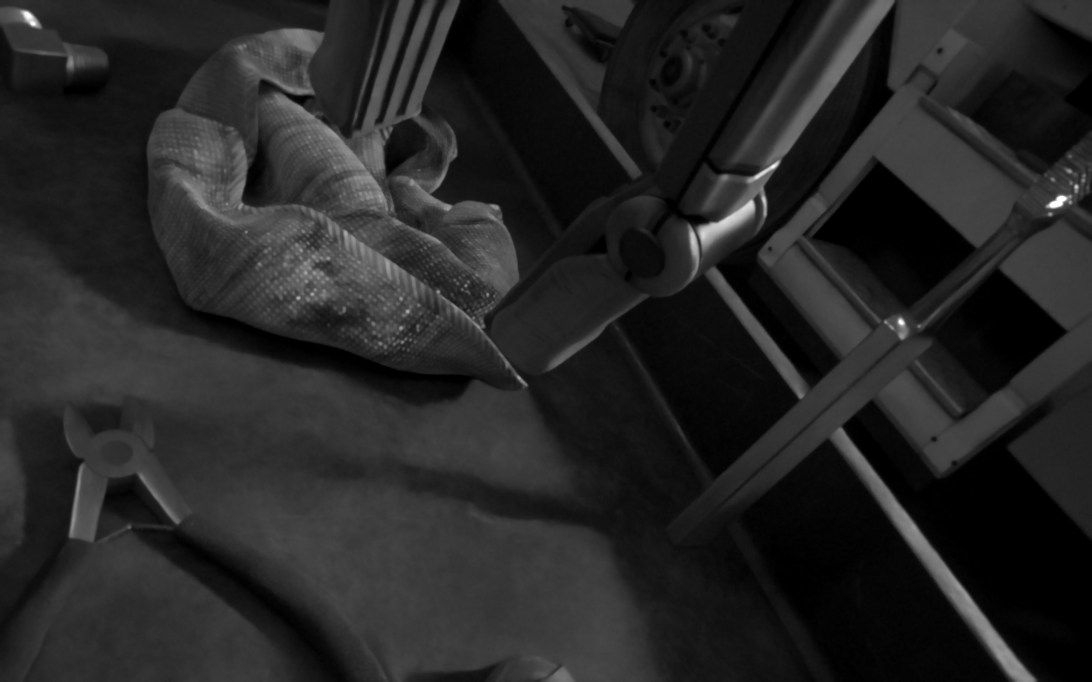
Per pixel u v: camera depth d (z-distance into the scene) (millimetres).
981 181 1450
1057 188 182
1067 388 3578
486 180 423
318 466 226
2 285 220
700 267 81
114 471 187
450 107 475
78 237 248
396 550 218
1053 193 182
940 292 205
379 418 252
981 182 1450
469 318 253
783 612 274
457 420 269
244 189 300
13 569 167
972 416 1437
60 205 255
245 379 238
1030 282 1364
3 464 183
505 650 211
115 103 312
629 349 358
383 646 195
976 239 1451
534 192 438
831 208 1745
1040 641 1831
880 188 1878
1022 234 191
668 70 2119
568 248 92
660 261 80
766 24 61
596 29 3830
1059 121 1513
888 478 2071
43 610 157
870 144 1657
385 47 104
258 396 235
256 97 276
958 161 1491
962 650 225
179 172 245
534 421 288
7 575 165
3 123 271
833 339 1685
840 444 268
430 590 213
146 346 229
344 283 243
